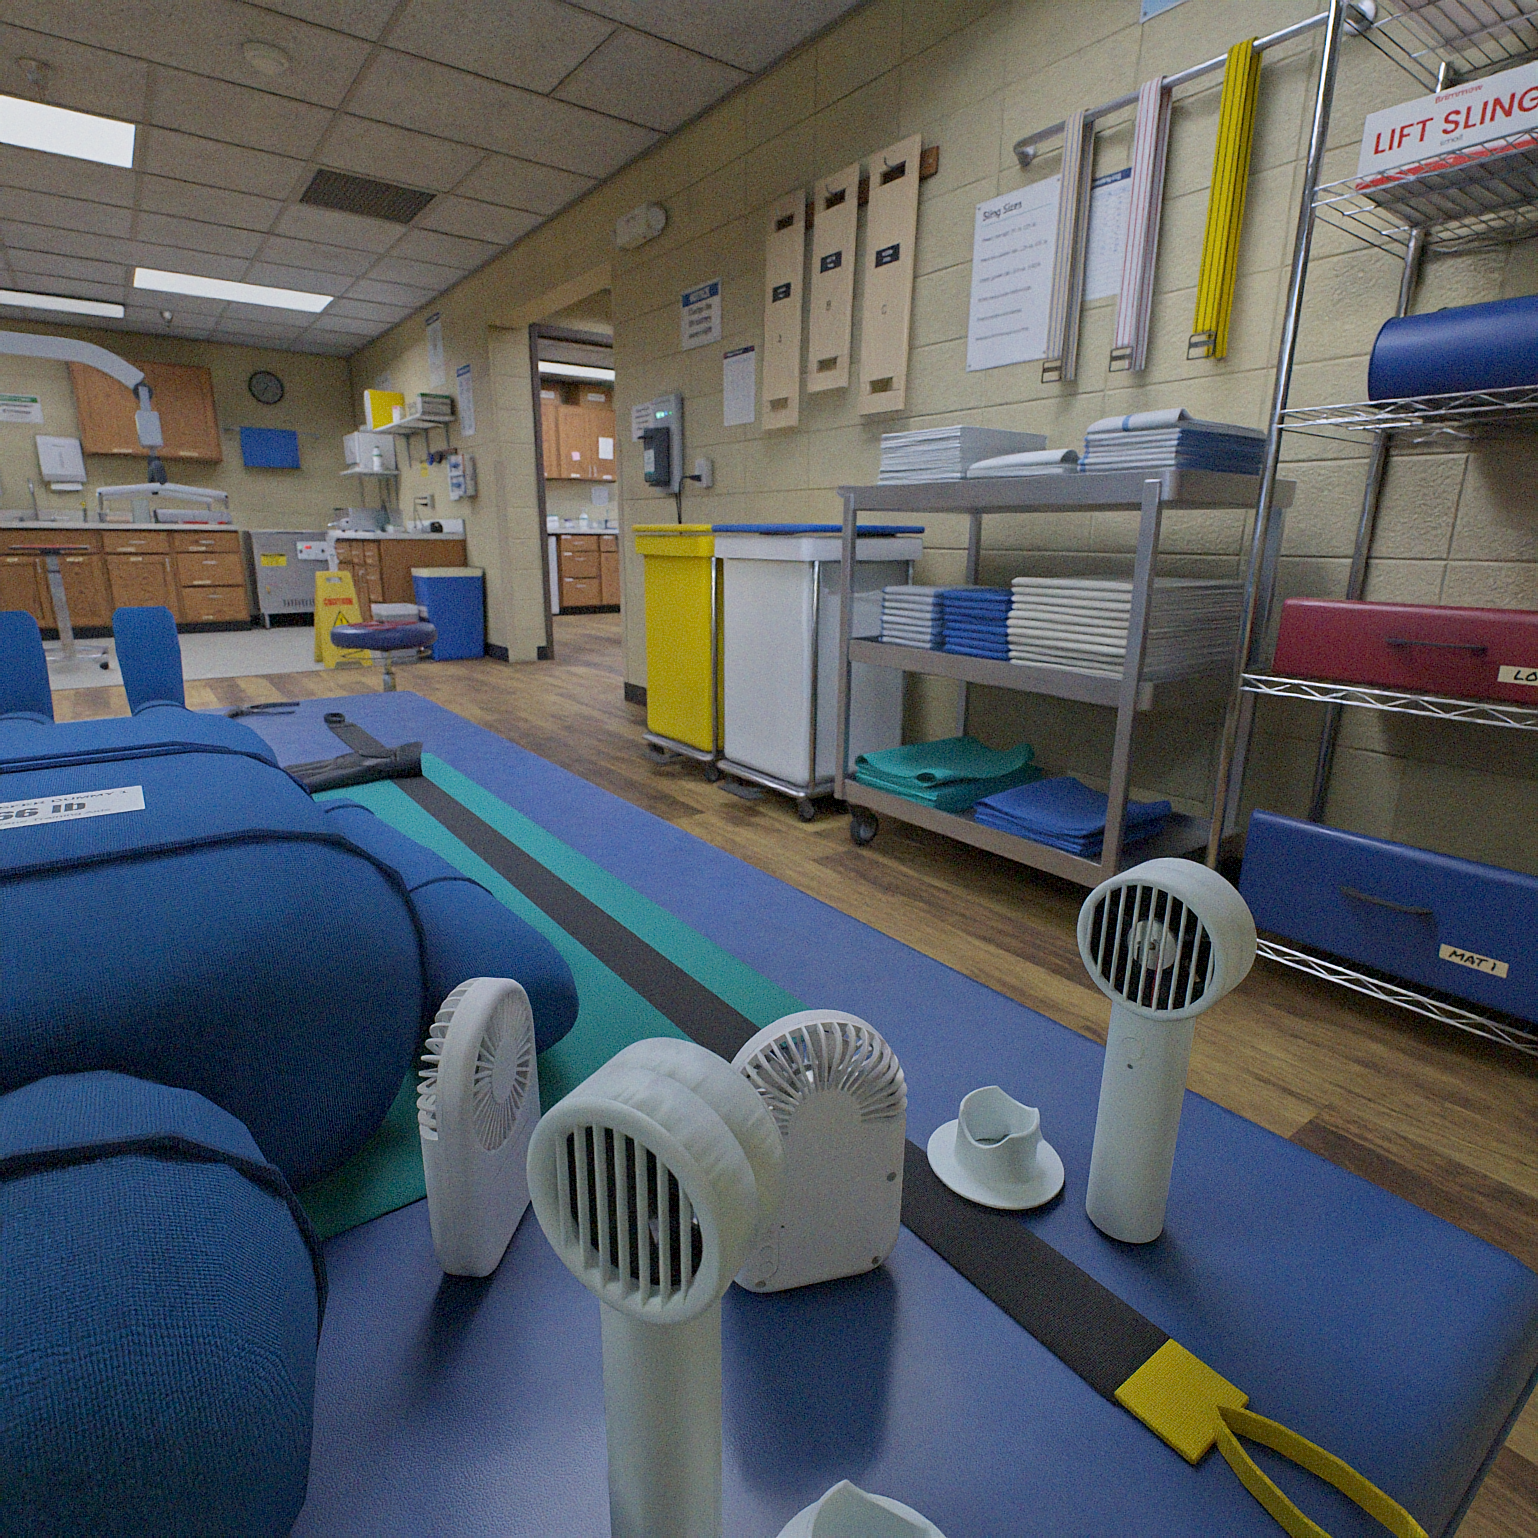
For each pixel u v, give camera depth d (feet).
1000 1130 1.755
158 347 24.447
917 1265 1.476
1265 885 5.571
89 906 1.369
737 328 11.395
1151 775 7.628
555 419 30.410
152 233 16.034
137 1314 0.817
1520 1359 1.373
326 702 6.309
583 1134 0.857
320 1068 1.506
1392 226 5.709
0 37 9.686
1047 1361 1.306
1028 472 6.201
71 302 20.379
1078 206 7.306
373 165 12.977
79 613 23.096
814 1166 1.354
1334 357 6.076
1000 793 7.197
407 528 24.600
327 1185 1.635
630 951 2.564
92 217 15.241
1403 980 5.836
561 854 3.336
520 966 1.885
